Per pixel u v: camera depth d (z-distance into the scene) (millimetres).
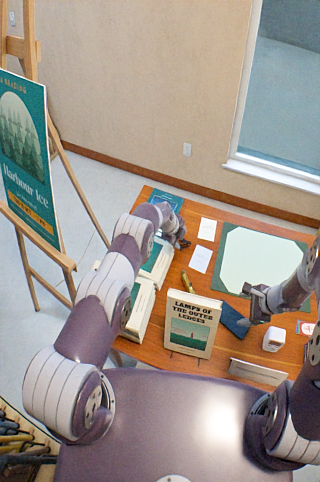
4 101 786
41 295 1479
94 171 2401
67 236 1853
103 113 2185
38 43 682
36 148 782
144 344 791
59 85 2146
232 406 391
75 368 285
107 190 2261
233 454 330
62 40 1897
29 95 717
